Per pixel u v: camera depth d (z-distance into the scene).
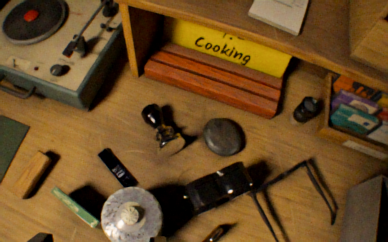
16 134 0.549
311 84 0.663
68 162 0.537
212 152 0.568
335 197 0.540
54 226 0.480
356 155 0.586
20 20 0.575
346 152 0.588
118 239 0.395
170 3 0.416
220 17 0.409
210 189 0.438
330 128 0.561
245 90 0.605
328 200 0.537
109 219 0.406
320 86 0.663
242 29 0.401
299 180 0.553
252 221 0.511
